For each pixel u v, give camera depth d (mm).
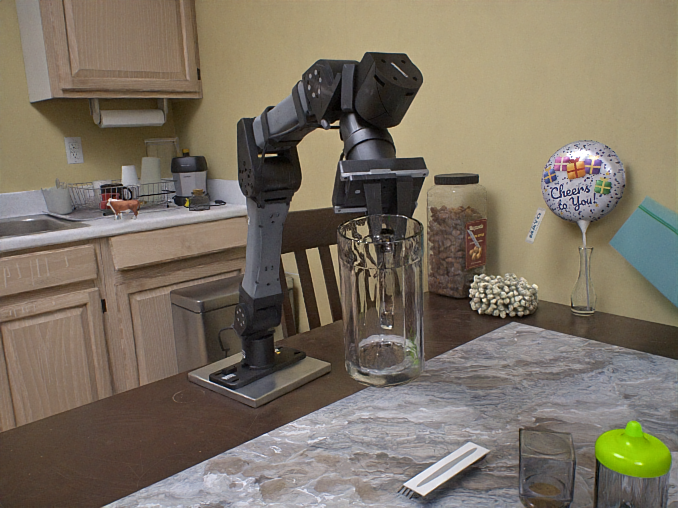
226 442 881
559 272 1498
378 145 677
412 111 1762
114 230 2093
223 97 2504
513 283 1415
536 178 1501
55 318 2000
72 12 2198
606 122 1349
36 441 908
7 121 2384
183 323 2118
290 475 783
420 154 1767
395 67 656
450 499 718
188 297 2069
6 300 1907
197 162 2510
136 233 2159
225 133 2539
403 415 933
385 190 654
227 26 2395
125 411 995
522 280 1461
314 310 1597
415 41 1710
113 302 2148
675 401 938
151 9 2398
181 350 2168
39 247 1955
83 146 2596
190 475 793
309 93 749
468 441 848
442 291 1578
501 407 945
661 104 1258
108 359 2143
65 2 2186
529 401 961
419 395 1000
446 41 1632
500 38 1509
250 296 1022
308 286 1599
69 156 2557
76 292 2037
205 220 2337
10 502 756
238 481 775
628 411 913
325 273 1633
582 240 1438
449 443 845
